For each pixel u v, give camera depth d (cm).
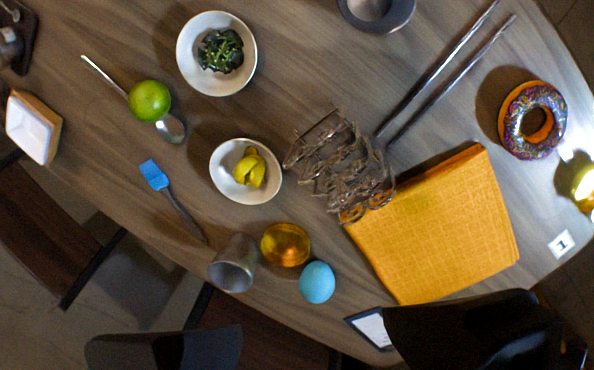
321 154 40.1
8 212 51.3
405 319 11.7
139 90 34.1
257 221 47.7
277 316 60.4
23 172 58.8
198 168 44.2
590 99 28.6
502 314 7.4
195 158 43.4
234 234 49.0
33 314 58.0
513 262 42.9
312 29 32.2
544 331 6.0
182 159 43.9
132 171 46.6
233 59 33.2
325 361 65.4
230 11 32.3
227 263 49.4
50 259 54.7
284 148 40.5
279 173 39.6
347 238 46.7
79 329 64.6
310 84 35.6
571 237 40.0
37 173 83.8
